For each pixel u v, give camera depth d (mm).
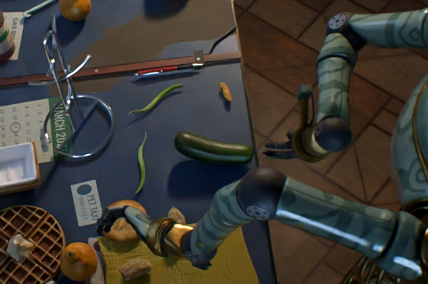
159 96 1673
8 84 1770
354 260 2336
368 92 2596
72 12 1775
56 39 1433
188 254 1284
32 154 1613
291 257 2378
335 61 1358
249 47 2771
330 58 1365
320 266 2347
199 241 1245
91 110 1686
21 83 1766
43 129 1688
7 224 1581
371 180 2447
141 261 1472
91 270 1471
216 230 1197
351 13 1392
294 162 2526
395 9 2730
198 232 1240
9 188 1598
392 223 1046
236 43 1713
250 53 2758
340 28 1382
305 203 1076
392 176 1184
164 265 1492
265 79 2695
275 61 2722
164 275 1483
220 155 1539
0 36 1731
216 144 1548
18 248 1532
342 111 1308
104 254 1526
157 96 1673
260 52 2752
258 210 1095
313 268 2348
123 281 1493
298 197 1080
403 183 1113
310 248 2380
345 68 1354
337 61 1357
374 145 2501
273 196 1084
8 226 1583
